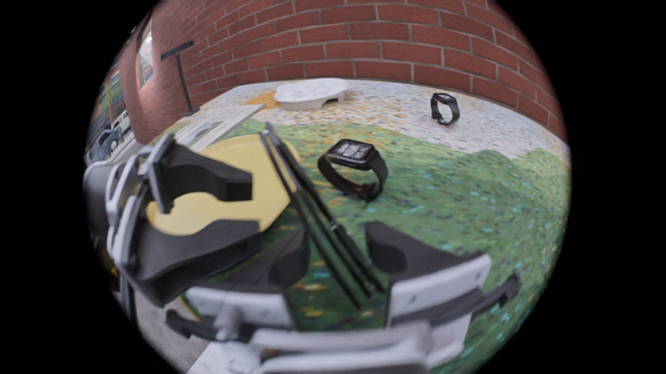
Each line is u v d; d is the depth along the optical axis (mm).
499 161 262
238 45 834
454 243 179
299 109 497
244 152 351
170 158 116
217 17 744
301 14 628
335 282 172
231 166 134
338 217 231
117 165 72
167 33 937
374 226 126
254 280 85
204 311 65
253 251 103
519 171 235
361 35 607
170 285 70
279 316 62
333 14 588
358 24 582
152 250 62
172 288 69
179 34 910
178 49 537
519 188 209
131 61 1620
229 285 69
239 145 375
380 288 116
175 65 1140
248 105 584
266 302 61
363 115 430
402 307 61
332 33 644
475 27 373
